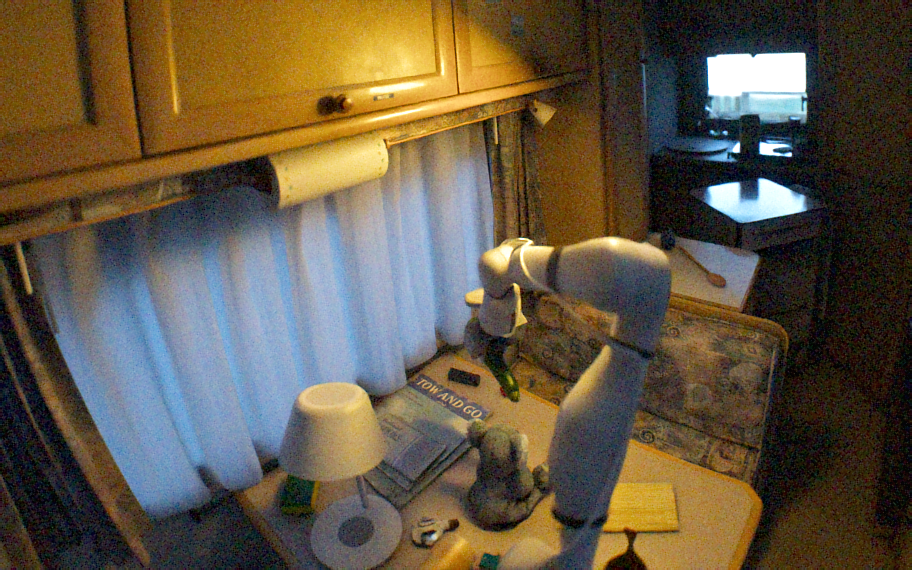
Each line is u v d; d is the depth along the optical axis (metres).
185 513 0.769
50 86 0.479
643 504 0.794
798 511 1.193
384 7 0.878
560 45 1.380
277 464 0.951
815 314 1.920
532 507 0.815
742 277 1.449
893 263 1.599
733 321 1.250
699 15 2.763
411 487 0.879
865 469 1.269
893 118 1.612
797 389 1.785
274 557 0.907
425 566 0.644
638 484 0.843
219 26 0.643
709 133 2.972
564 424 0.501
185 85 0.607
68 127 0.492
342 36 0.807
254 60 0.685
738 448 1.137
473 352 0.879
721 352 1.177
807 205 1.807
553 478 0.482
